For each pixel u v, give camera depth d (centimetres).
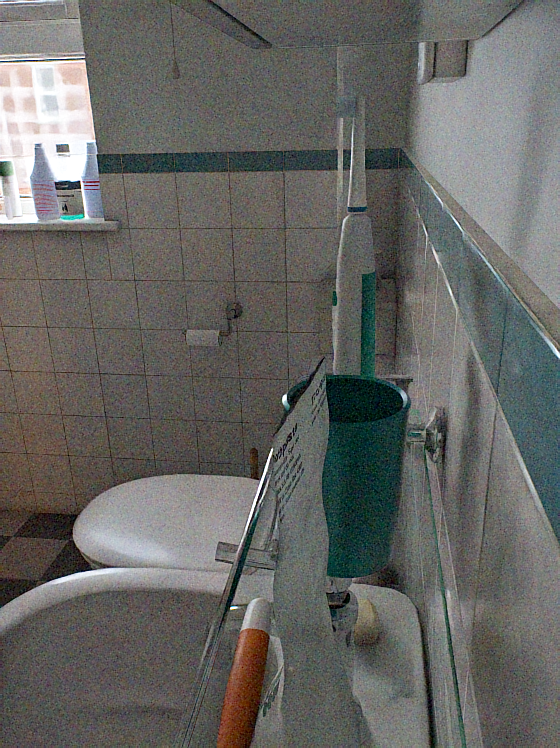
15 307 198.5
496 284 28.9
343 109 39.2
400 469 33.4
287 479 15.8
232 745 24.6
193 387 199.6
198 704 23.4
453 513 41.2
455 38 43.1
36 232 188.4
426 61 51.1
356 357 44.0
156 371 199.4
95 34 167.4
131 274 188.9
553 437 19.1
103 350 199.5
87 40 168.2
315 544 20.2
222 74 166.3
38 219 190.9
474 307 35.0
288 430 15.8
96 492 219.9
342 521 33.0
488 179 38.8
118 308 193.5
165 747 63.3
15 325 200.8
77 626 65.5
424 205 75.2
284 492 15.6
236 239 180.4
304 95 165.2
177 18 163.1
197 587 65.2
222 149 173.1
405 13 32.4
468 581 34.5
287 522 16.0
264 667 28.4
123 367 200.6
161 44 165.9
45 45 184.5
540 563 20.2
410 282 100.5
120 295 191.8
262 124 169.3
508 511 25.1
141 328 194.8
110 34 166.8
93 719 65.5
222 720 25.6
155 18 163.9
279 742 19.1
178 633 66.0
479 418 32.3
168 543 132.8
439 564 35.6
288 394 34.3
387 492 33.0
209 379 197.7
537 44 27.7
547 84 25.8
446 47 50.7
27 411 211.9
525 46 30.1
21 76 190.3
